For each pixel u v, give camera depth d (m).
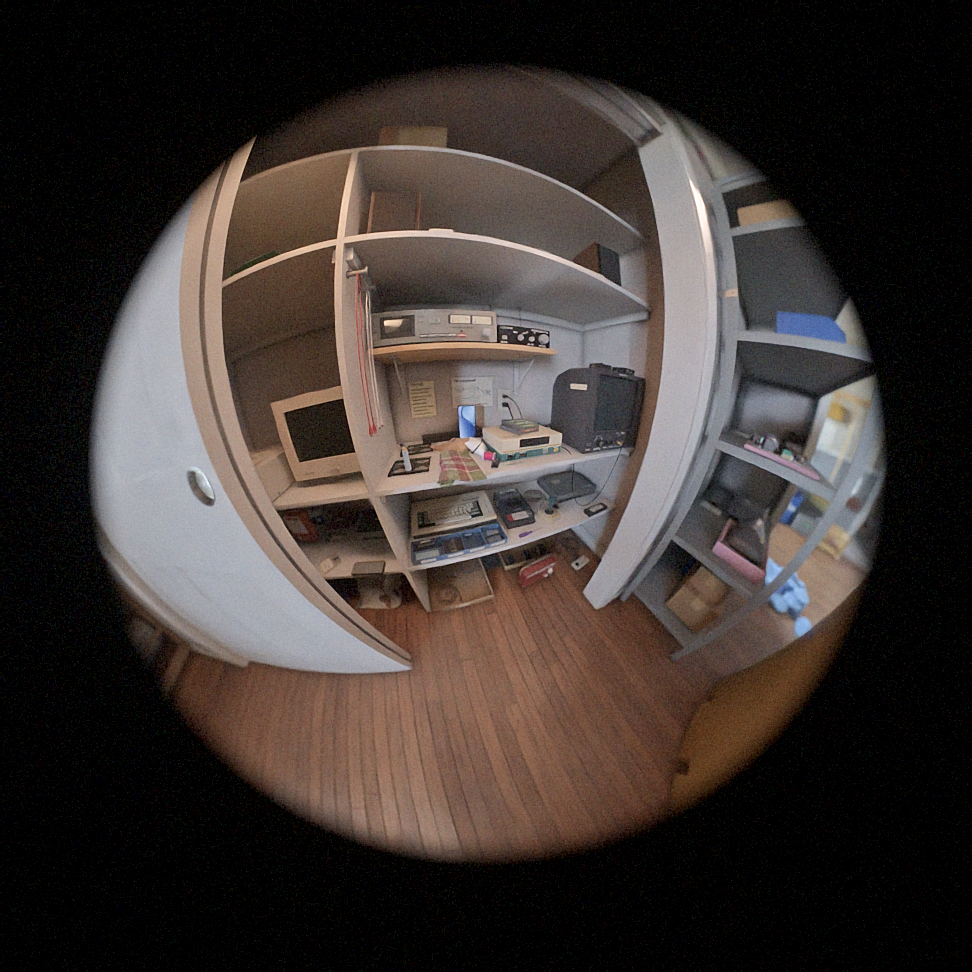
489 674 0.518
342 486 0.489
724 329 0.267
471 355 0.694
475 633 0.695
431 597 0.865
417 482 0.515
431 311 0.462
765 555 0.226
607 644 0.562
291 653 0.282
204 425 0.083
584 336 0.916
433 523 0.794
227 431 0.120
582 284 0.450
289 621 0.226
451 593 0.896
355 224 0.208
